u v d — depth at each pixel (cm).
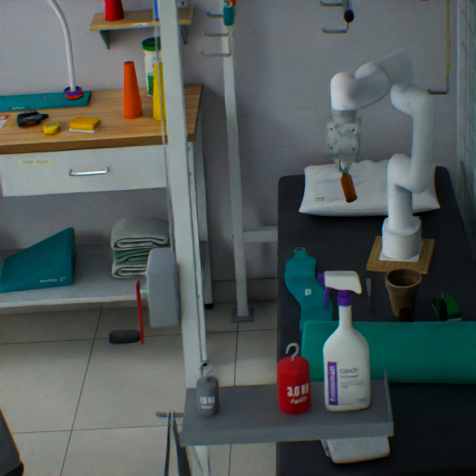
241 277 514.0
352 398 282.3
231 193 502.1
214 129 509.4
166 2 266.7
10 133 470.2
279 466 327.4
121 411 468.3
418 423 338.2
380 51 496.5
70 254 493.2
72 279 493.7
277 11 492.6
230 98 489.2
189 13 483.0
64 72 503.6
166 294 285.2
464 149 492.8
